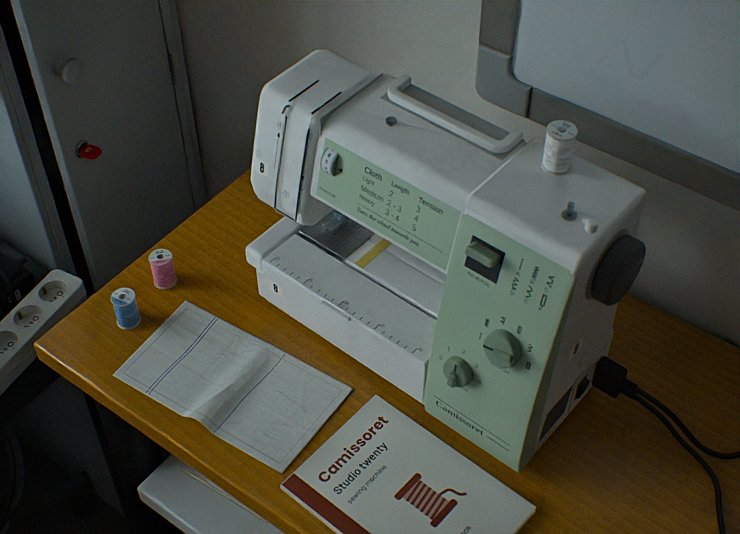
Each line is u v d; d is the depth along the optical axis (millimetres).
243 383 1142
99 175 1435
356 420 1105
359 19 1264
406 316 1098
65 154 1352
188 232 1311
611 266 913
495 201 927
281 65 1411
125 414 1138
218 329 1200
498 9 1073
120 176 1483
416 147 981
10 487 1706
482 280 955
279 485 1060
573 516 1033
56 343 1190
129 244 1564
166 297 1237
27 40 1223
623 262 911
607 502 1044
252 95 1493
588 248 888
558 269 898
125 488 1357
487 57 1120
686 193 1113
